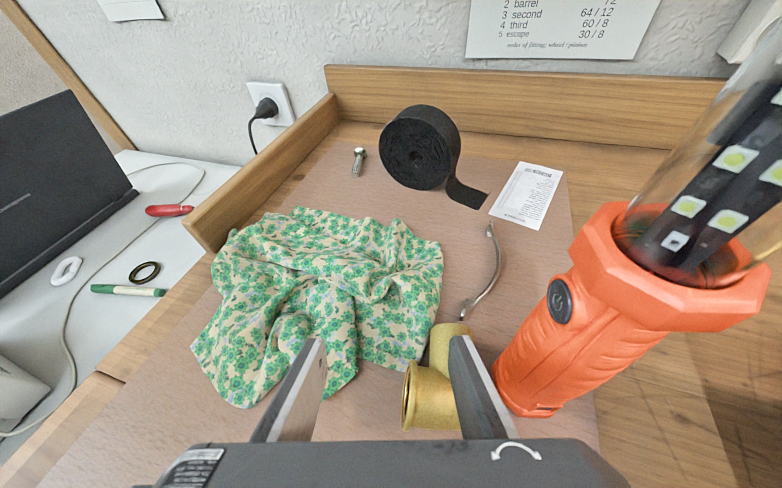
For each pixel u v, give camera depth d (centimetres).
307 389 10.3
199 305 27.5
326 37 45.2
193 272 30.5
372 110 49.2
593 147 41.3
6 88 127.8
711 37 32.2
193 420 20.8
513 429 7.8
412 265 28.6
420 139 31.5
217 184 69.6
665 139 38.8
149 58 59.1
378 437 19.4
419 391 17.5
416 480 5.6
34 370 40.9
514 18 36.1
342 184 39.1
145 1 49.8
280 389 9.5
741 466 17.3
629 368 21.4
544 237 30.4
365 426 19.9
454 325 20.8
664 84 34.6
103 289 48.2
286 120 58.3
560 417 19.5
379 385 21.6
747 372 20.7
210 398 21.8
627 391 20.4
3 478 19.3
